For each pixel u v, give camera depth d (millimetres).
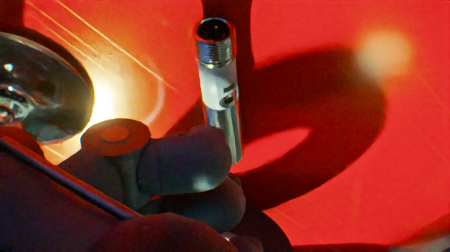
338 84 184
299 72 179
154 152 133
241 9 159
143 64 175
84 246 74
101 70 177
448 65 178
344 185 230
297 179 226
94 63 175
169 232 73
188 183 135
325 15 162
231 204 150
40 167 85
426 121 199
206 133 139
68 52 171
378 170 222
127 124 139
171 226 74
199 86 183
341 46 171
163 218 76
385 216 251
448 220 256
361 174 224
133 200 134
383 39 169
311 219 252
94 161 125
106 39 167
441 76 182
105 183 125
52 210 79
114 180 127
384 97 189
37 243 75
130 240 71
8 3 156
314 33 167
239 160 198
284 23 164
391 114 196
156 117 195
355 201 240
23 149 87
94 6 158
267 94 187
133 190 133
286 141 207
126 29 164
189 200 148
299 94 187
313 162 217
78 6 157
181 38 167
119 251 70
